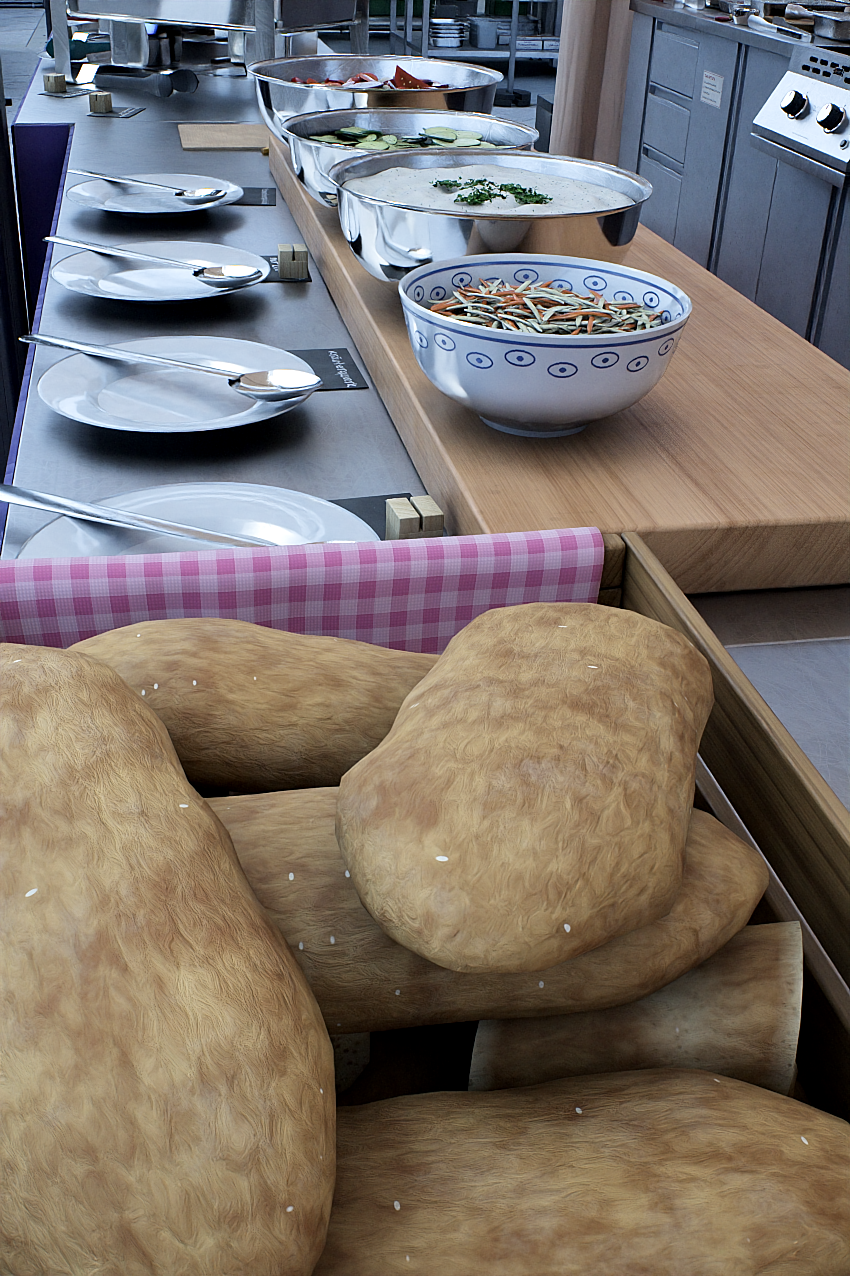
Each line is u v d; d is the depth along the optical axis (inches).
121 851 13.30
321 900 14.94
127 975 12.17
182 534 31.65
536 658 17.02
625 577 24.60
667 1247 12.21
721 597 32.12
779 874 19.00
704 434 36.13
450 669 17.22
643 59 192.30
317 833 15.87
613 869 13.11
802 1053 18.61
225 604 22.95
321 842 15.72
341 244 52.67
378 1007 14.56
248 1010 11.84
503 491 32.30
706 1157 13.12
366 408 42.31
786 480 33.59
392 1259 11.97
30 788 14.06
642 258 52.59
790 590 32.58
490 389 33.10
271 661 19.03
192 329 48.77
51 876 13.17
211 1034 11.65
